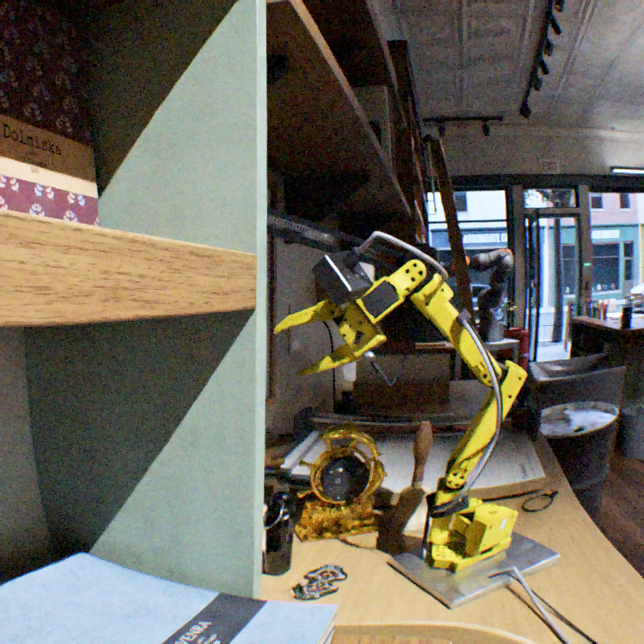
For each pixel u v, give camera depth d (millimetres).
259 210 379
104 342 415
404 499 607
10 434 414
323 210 1153
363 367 1488
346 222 1760
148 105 418
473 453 457
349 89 679
